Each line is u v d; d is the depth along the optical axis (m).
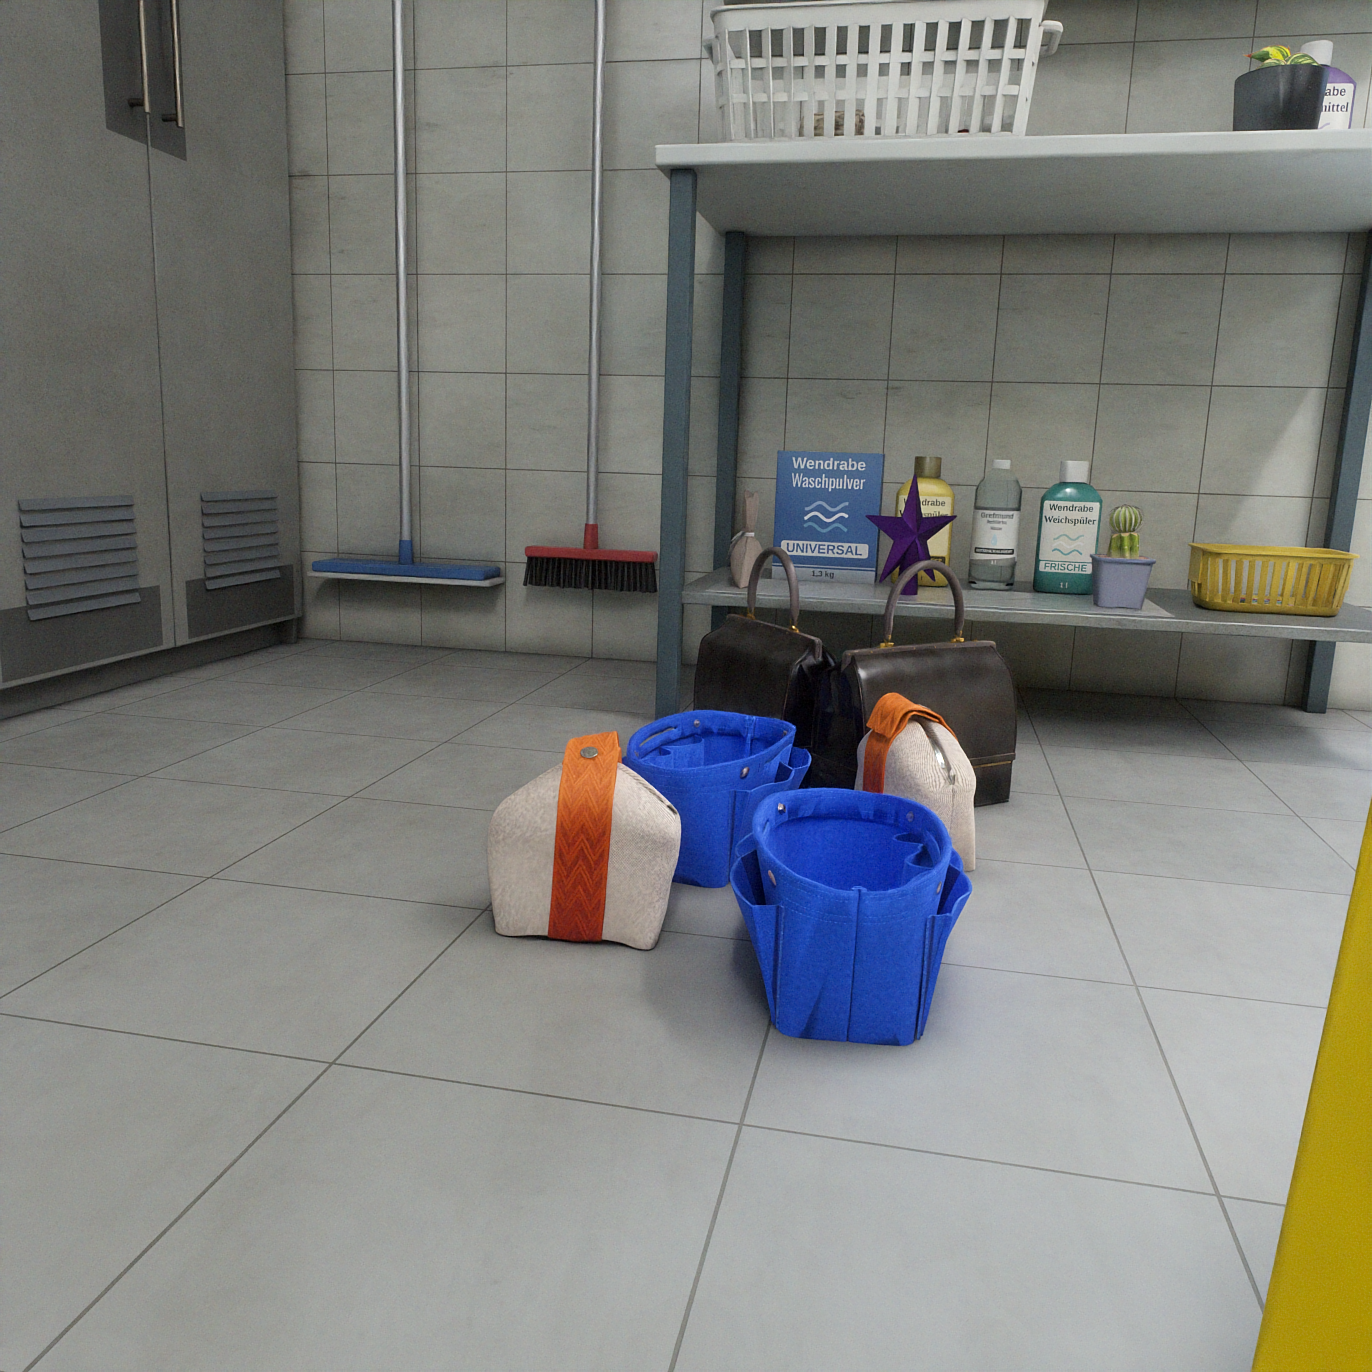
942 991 0.982
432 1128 0.761
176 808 1.404
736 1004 0.947
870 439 2.317
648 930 1.044
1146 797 1.585
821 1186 0.713
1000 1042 0.898
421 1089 0.807
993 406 2.257
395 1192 0.694
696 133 2.278
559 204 2.360
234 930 1.059
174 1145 0.734
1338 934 1.132
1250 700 2.258
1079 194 1.849
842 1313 0.607
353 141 2.425
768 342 2.324
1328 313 2.105
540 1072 0.834
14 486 1.735
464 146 2.378
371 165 2.427
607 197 2.337
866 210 2.016
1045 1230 0.679
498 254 2.405
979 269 2.215
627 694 2.155
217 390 2.209
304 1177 0.706
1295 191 1.784
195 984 0.952
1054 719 2.057
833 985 0.873
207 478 2.198
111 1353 0.565
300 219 2.481
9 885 1.148
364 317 2.492
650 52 2.268
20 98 1.694
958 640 1.510
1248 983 1.016
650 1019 0.917
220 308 2.200
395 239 2.446
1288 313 2.119
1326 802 1.588
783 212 2.054
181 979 0.960
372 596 2.611
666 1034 0.894
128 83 1.912
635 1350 0.578
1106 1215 0.694
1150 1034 0.919
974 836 1.260
